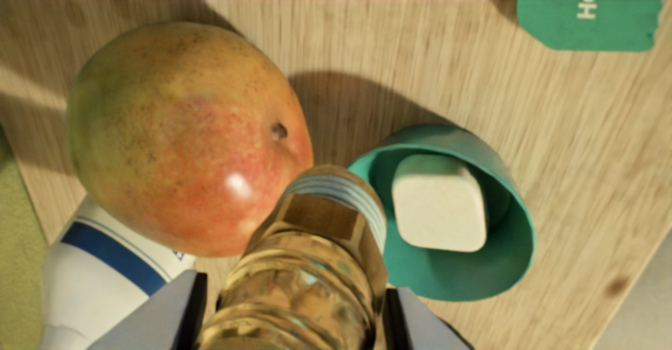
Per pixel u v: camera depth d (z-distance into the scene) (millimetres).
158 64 343
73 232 449
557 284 460
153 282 458
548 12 322
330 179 112
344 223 102
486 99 379
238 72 350
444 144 367
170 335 93
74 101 372
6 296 640
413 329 101
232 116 341
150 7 420
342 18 376
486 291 432
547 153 389
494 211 427
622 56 334
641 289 1728
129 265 451
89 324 431
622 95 348
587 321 475
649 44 315
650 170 372
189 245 371
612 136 366
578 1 313
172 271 473
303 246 96
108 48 367
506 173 378
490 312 506
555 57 347
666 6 310
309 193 109
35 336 708
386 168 435
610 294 448
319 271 92
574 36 325
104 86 350
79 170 379
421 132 386
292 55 406
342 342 87
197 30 363
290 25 392
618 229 409
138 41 358
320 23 384
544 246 440
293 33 395
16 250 638
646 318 1792
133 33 369
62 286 432
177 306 100
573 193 402
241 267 95
